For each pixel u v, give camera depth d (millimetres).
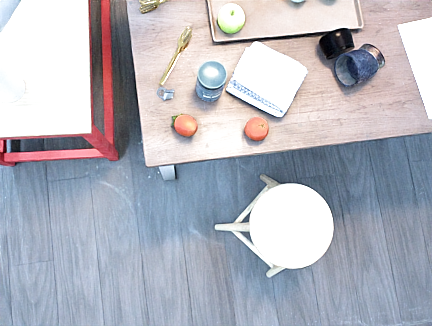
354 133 1168
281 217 1410
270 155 1899
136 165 1840
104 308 1739
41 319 1712
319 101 1173
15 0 744
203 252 1808
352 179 1915
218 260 1808
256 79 1099
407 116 1189
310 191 1429
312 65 1188
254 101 1128
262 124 1098
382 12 1232
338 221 1880
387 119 1183
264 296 1802
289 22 1197
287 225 1408
